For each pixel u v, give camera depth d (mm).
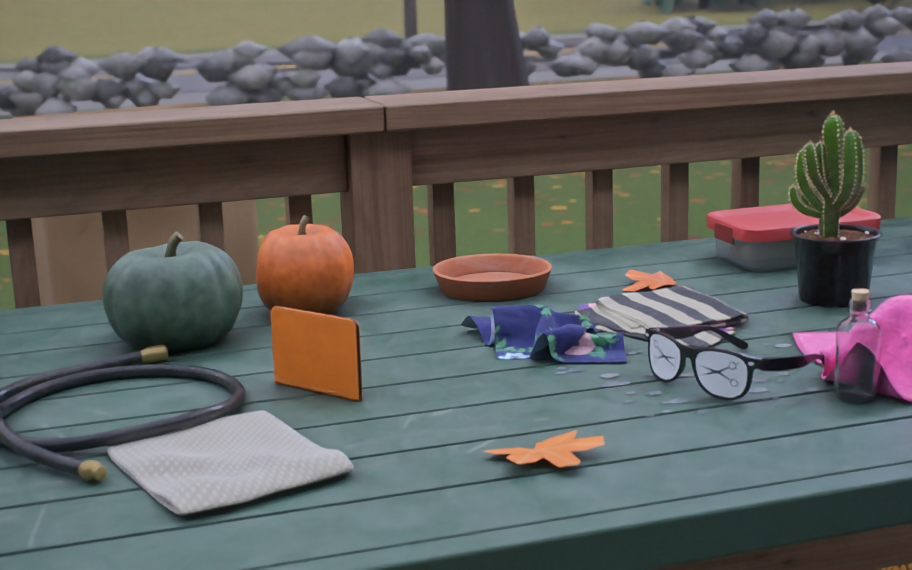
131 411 1271
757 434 1157
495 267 1747
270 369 1388
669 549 998
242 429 1192
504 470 1095
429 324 1537
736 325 1492
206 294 1433
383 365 1388
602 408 1236
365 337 1493
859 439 1137
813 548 2331
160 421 1179
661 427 1182
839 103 2150
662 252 1862
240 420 1215
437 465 1111
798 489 1036
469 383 1321
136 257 1450
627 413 1220
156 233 2697
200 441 1169
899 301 1309
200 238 1930
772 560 2310
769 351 1392
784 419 1191
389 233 1942
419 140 1952
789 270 1735
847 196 1532
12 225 1842
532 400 1264
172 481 1085
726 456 1109
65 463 1108
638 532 987
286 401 1285
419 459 1125
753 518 1015
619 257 1841
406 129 1880
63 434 1215
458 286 1630
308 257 1541
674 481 1061
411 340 1475
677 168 2131
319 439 1180
